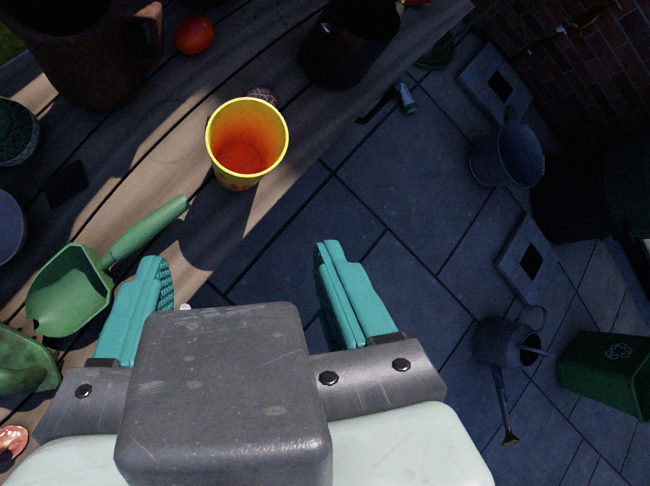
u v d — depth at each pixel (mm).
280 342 59
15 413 331
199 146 440
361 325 110
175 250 421
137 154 412
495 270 1596
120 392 68
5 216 337
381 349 88
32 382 298
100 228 390
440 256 1498
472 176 1589
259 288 1251
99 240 389
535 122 1787
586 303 1849
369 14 442
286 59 486
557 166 1576
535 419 1659
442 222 1514
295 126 483
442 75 1588
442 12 592
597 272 1908
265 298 1255
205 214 437
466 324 1521
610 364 1410
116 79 329
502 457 1568
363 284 131
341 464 57
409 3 561
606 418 1912
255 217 457
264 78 474
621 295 2017
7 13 221
